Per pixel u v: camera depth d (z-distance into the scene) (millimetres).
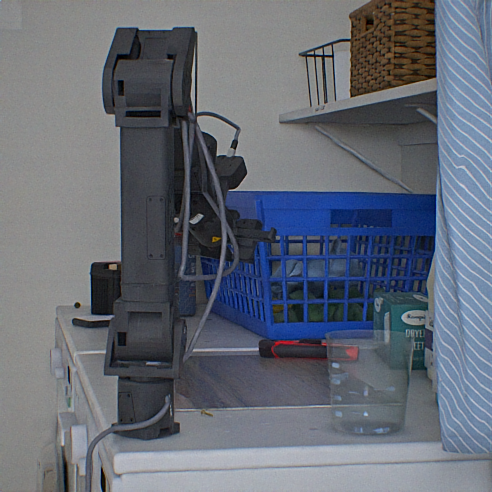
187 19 2614
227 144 2647
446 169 1073
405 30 1985
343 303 2172
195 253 1645
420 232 2043
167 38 1295
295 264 2126
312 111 2342
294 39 2664
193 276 1310
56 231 2583
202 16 2620
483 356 1075
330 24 2678
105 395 1488
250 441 1234
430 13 1990
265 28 2649
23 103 2554
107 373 1249
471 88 1059
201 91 2629
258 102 2656
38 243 2577
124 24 2587
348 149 2606
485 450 1081
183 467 1186
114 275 2329
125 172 1238
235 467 1197
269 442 1230
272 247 2680
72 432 1523
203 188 1441
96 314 2377
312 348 1769
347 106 2102
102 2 2575
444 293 1094
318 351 1770
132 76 1221
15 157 2557
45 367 2594
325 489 1217
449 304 1091
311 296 2109
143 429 1235
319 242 2536
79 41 2570
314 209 1993
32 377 2590
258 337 2054
